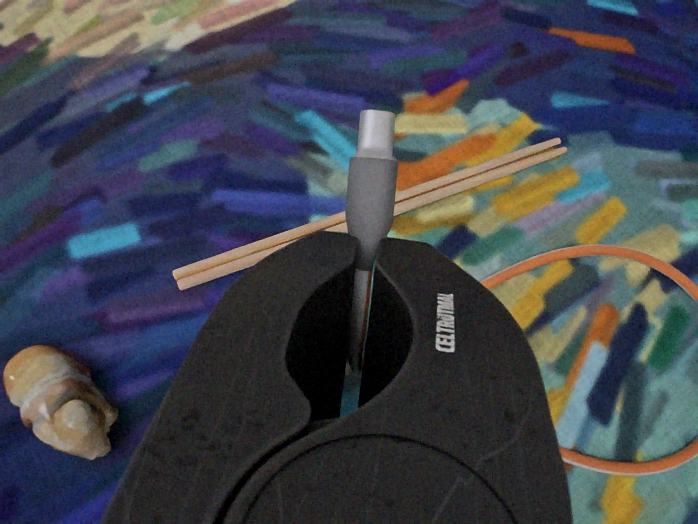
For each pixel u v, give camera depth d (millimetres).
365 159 139
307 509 63
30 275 215
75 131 238
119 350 207
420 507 64
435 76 258
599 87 262
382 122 140
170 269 219
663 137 255
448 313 102
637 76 266
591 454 204
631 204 241
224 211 229
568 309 223
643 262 228
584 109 257
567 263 230
